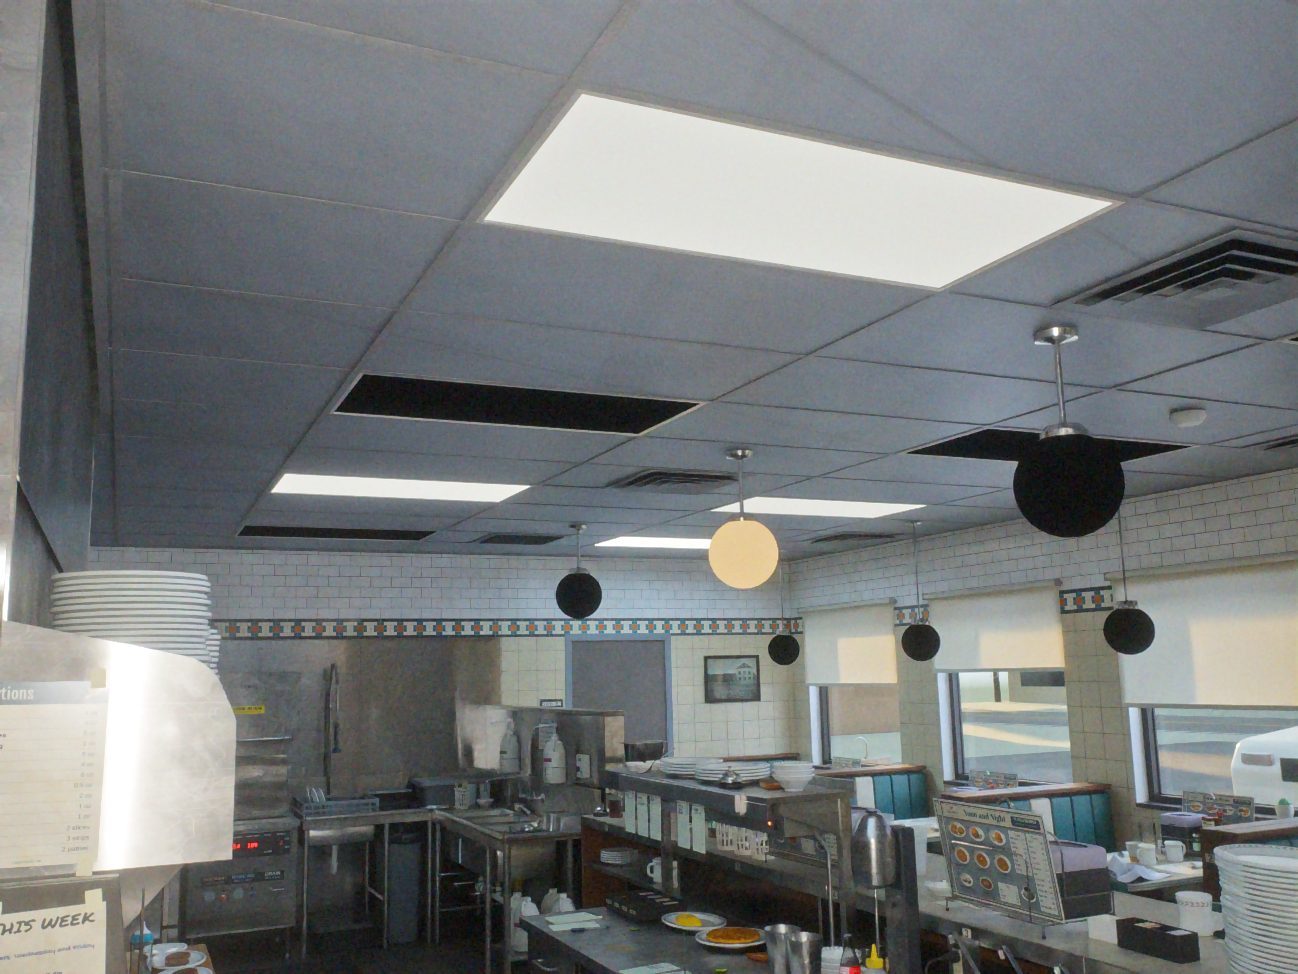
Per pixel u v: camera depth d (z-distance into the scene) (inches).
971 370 146.84
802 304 118.52
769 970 133.26
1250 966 92.65
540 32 67.15
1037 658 288.02
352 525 279.75
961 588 316.65
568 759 281.63
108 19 64.49
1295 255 107.02
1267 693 229.88
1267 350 140.66
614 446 190.36
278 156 82.22
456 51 68.97
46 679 50.20
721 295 115.03
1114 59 71.76
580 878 271.00
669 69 71.62
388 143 80.63
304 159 82.79
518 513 265.99
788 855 155.77
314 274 106.25
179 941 301.71
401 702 335.85
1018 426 182.21
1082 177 89.13
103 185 86.28
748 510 270.73
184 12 64.30
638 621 372.06
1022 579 295.28
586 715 272.08
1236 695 236.24
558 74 71.90
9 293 51.97
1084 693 274.61
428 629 342.50
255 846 286.78
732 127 79.60
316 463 198.69
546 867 268.24
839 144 82.13
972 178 88.91
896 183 89.49
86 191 86.51
